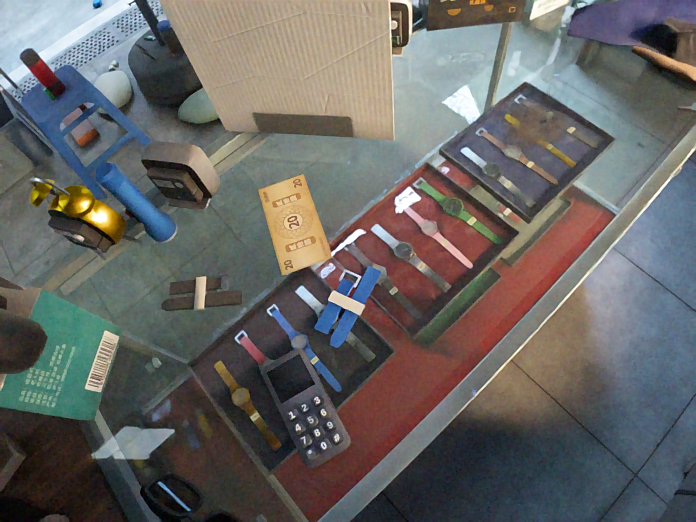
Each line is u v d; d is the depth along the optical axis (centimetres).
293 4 43.9
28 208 195.3
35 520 43.8
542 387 132.8
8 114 211.2
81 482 45.3
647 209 155.8
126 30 252.7
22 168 202.9
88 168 177.6
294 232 56.8
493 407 132.1
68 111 159.5
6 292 40.5
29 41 266.3
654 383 128.3
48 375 41.4
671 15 66.5
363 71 50.6
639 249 149.1
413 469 126.9
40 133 215.3
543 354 137.4
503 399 132.8
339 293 51.7
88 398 47.4
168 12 47.2
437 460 127.2
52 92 158.4
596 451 122.2
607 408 127.2
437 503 121.7
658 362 131.0
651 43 64.5
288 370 47.4
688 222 151.3
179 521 40.8
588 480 118.9
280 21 46.1
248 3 44.6
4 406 36.1
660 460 118.2
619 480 117.6
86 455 46.7
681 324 135.3
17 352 33.6
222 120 63.9
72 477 45.7
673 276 143.0
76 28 263.4
